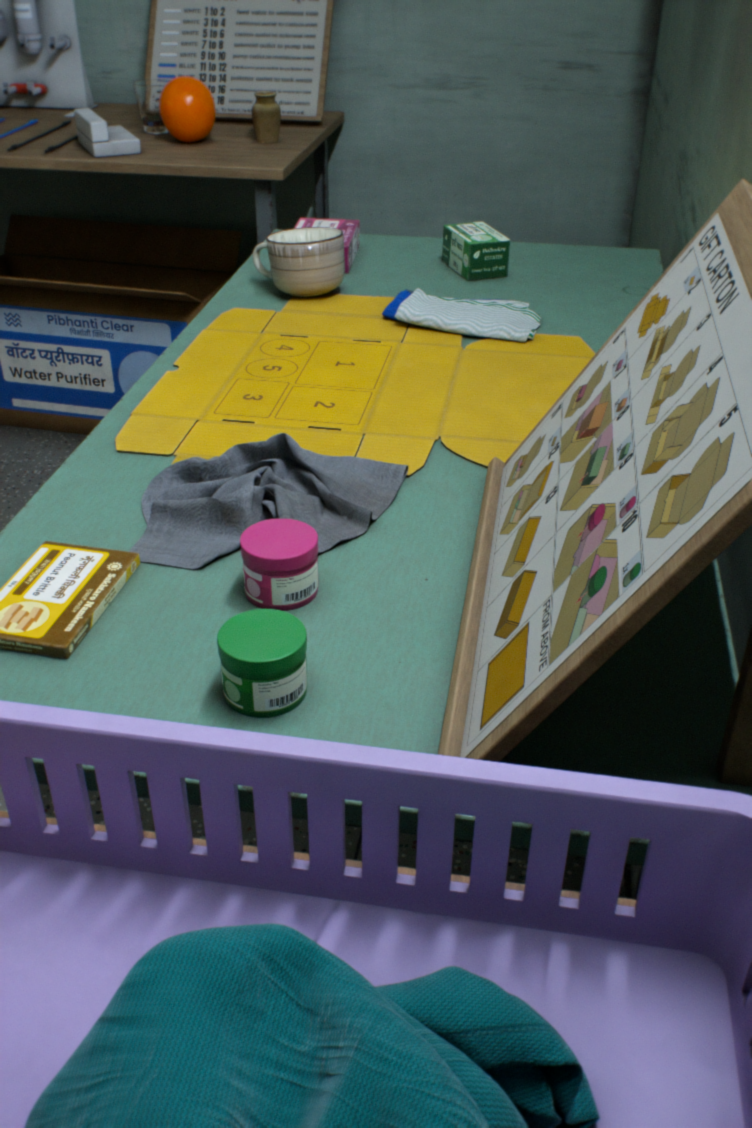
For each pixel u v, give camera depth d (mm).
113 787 546
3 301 2691
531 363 1301
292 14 2507
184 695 774
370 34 2585
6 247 2882
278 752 514
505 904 542
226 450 1100
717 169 1321
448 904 550
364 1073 364
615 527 678
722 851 495
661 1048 492
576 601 666
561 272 1613
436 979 462
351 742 733
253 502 970
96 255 2828
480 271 1574
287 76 2511
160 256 2792
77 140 2363
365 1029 379
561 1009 509
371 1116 355
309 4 2500
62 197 2946
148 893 566
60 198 2949
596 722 751
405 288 1547
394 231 2836
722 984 520
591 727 747
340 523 977
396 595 883
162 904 560
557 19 2497
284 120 2506
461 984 460
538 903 537
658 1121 463
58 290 2636
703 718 755
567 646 638
